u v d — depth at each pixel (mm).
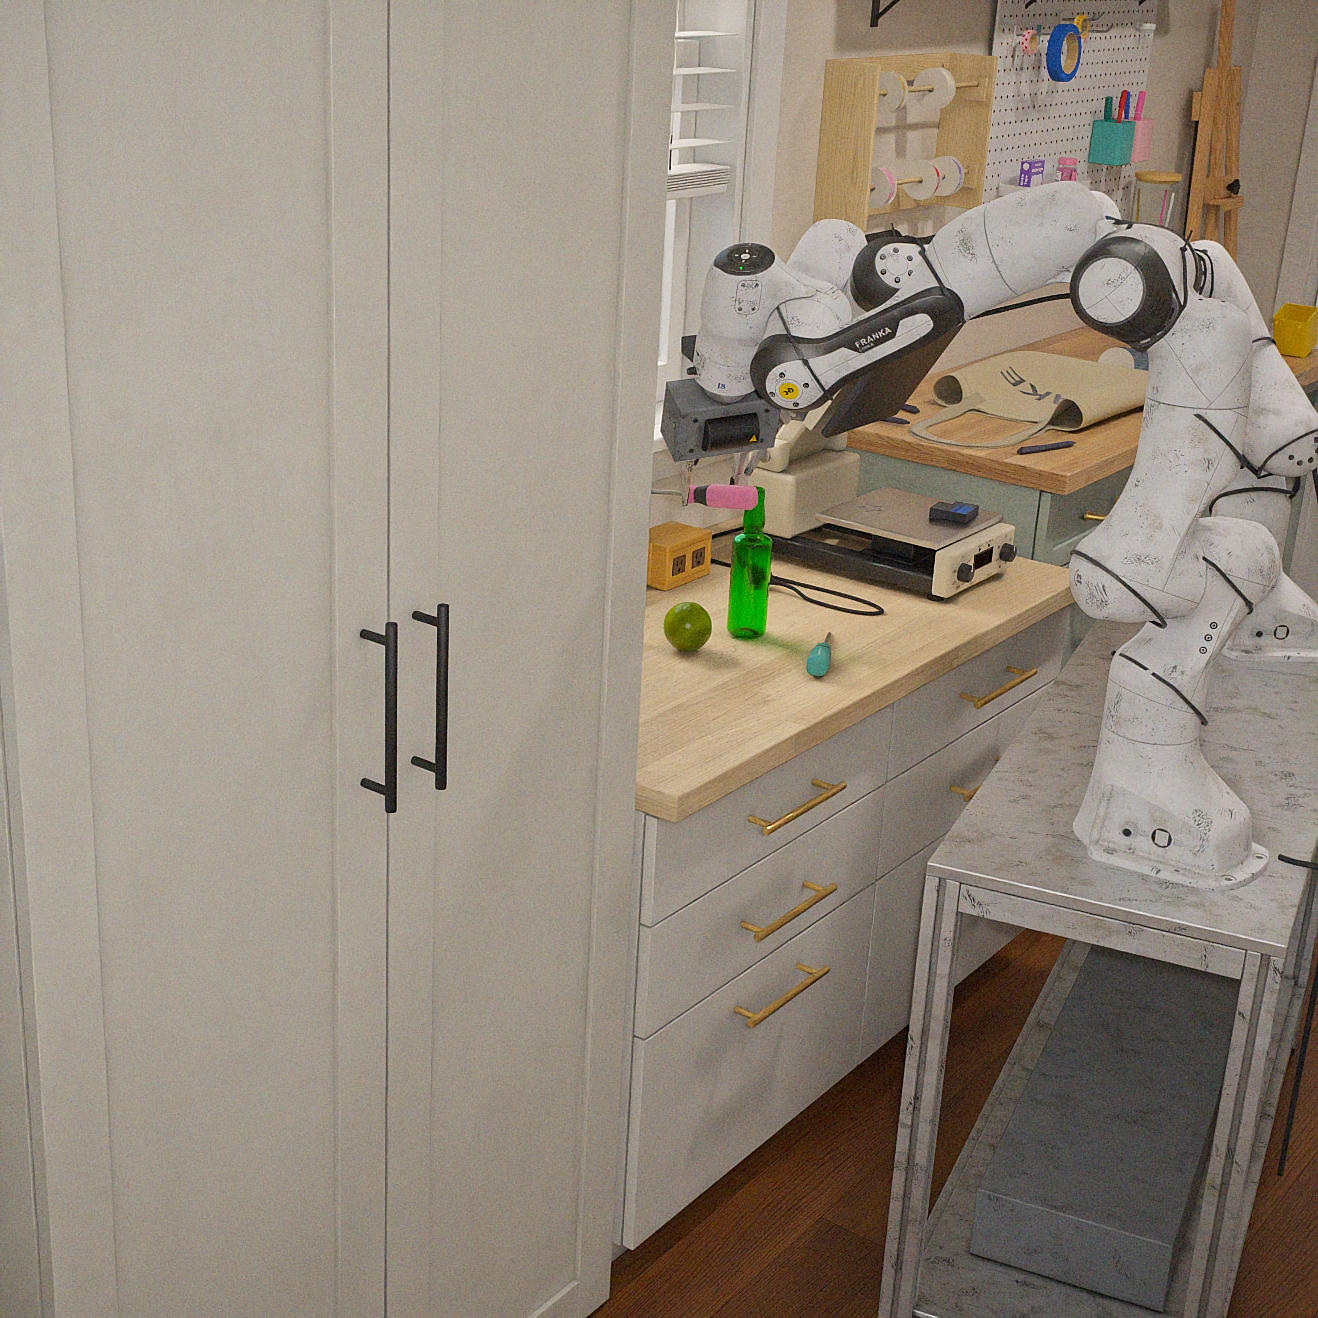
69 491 1590
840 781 2824
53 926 1694
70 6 1488
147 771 1747
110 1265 1859
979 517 3248
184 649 1746
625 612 2282
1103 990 3033
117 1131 1832
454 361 1940
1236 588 2191
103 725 1692
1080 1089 2773
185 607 1734
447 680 1975
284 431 1777
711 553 3322
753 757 2537
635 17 2025
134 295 1603
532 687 2184
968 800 3109
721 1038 2726
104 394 1604
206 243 1650
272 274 1718
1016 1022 3412
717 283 2299
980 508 3446
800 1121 3100
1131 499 2167
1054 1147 2639
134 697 1712
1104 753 2287
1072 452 3462
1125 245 2060
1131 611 2163
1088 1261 2511
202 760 1798
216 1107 1935
